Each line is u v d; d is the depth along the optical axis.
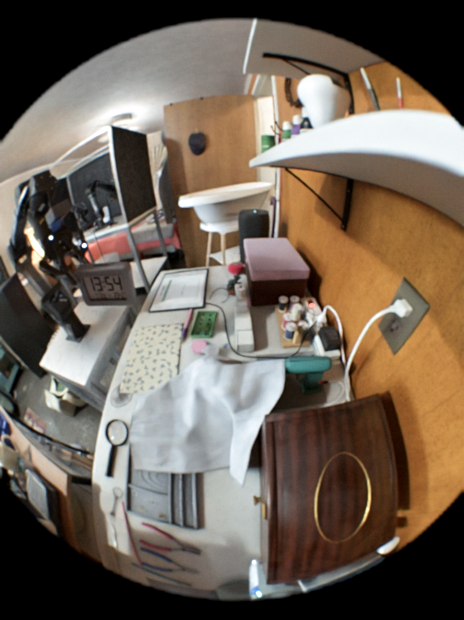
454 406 0.074
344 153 0.050
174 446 0.259
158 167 2.722
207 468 0.239
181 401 0.344
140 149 1.069
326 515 0.081
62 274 0.230
